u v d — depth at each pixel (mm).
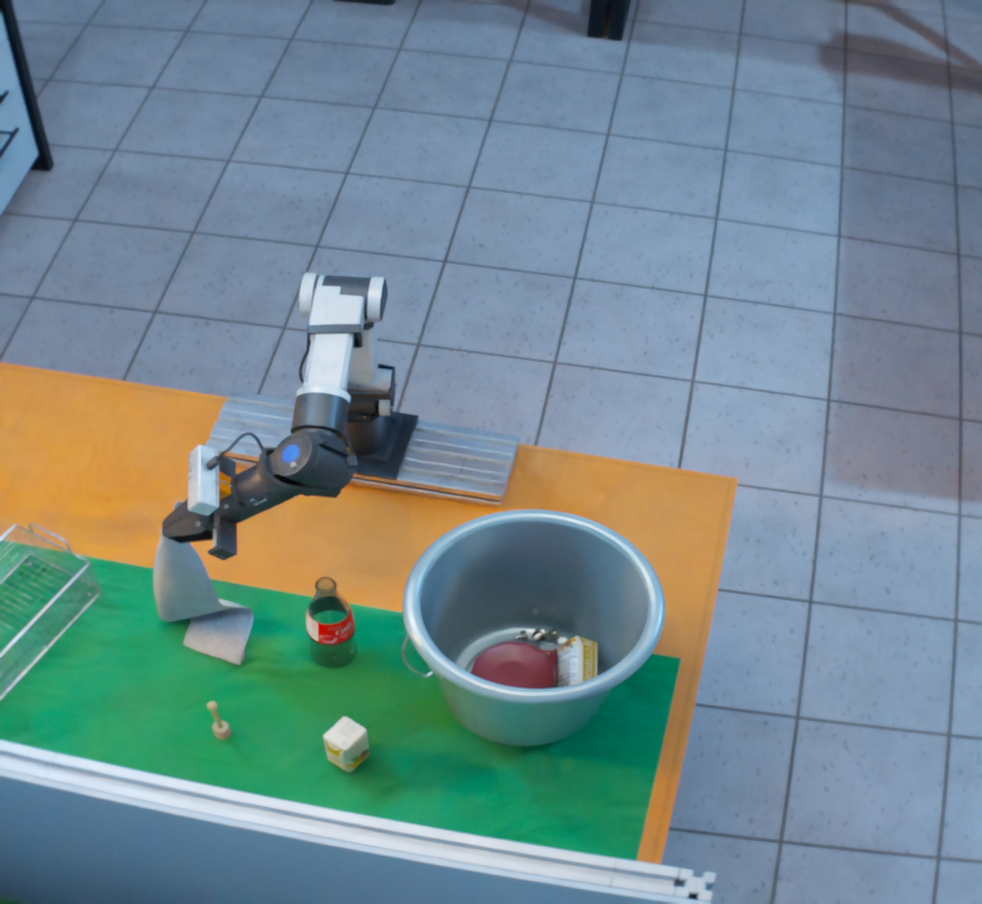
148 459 2202
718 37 4263
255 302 3571
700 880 1204
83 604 2020
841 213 3813
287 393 3404
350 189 3816
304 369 3448
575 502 2172
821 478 3295
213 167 3862
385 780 1901
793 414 3400
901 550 3180
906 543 3191
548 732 1871
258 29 4238
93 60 4146
